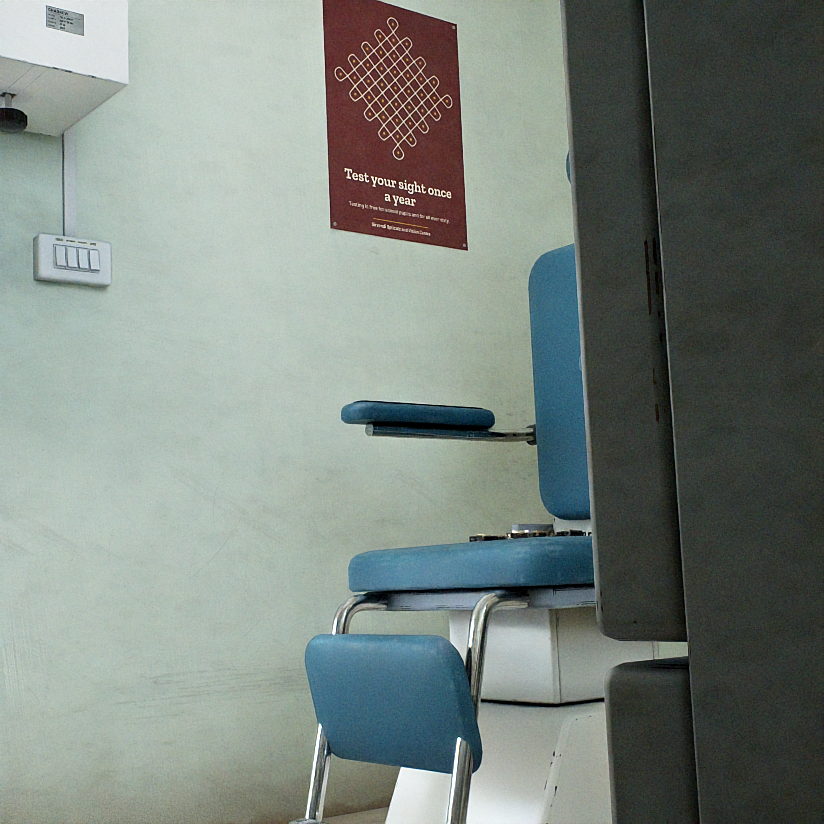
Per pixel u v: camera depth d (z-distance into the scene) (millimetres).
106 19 2286
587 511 2346
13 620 2416
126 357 2628
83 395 2560
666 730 171
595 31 187
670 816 170
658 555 173
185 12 2821
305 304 2920
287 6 2996
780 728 154
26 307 2510
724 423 162
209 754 2631
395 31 3190
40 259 2499
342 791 2817
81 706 2477
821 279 152
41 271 2497
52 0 2226
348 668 1934
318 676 1999
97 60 2265
